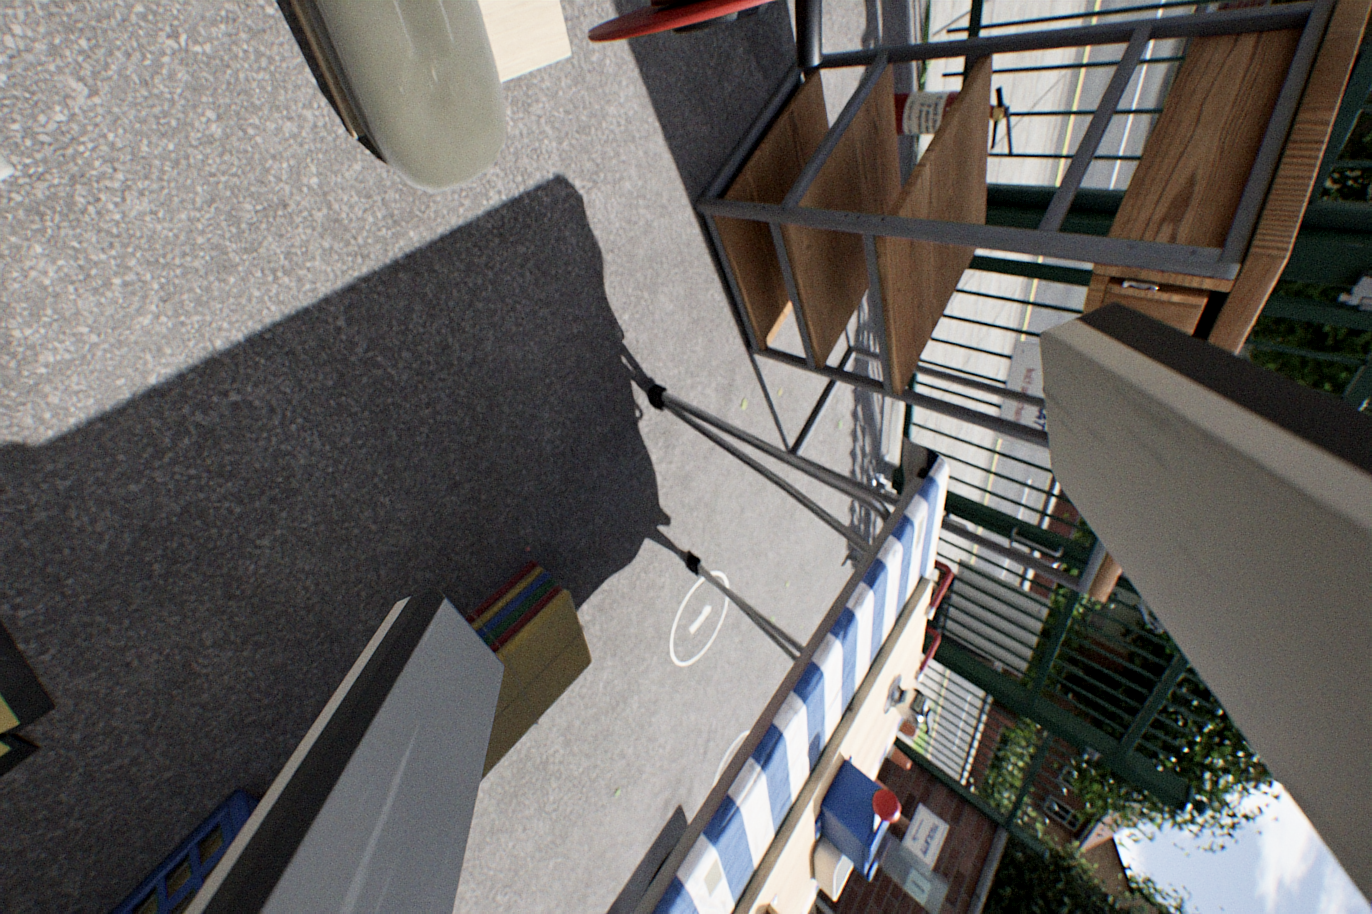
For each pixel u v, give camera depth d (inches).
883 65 48.27
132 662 28.64
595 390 47.40
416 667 2.95
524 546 46.50
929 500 33.91
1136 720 98.29
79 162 22.50
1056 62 121.81
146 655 29.00
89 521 25.85
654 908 21.92
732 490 69.89
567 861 66.07
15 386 22.96
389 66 25.77
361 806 2.44
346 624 36.74
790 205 43.83
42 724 26.69
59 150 22.03
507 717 42.53
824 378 80.46
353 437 33.62
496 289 37.84
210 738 32.50
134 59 22.80
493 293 37.76
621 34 16.62
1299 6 32.13
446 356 36.55
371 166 30.21
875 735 39.06
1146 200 31.30
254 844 2.17
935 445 139.56
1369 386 56.74
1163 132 33.04
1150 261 28.85
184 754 31.71
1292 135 27.92
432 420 37.11
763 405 69.53
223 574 30.57
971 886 146.71
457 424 38.58
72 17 21.33
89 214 23.11
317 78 27.40
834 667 28.56
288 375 30.14
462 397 38.27
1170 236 29.62
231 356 28.04
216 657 31.50
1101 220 67.31
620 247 44.91
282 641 33.97
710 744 88.02
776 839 29.34
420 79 27.08
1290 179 26.85
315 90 27.47
